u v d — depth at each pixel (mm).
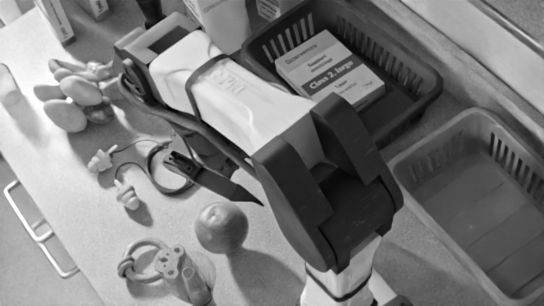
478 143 1198
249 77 763
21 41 1472
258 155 686
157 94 850
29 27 1489
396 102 1283
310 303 916
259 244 1180
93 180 1279
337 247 712
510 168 1193
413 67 1240
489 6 1067
